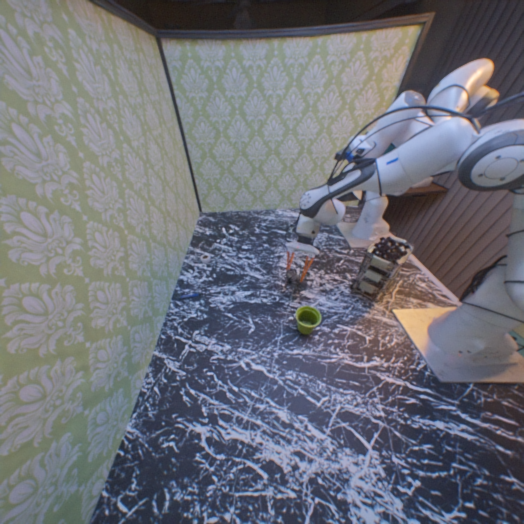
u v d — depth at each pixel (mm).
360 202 1556
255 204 1546
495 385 659
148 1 3758
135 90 746
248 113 1166
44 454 386
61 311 414
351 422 587
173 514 481
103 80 588
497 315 585
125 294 611
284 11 3919
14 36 388
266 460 534
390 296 919
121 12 684
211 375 689
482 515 481
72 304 437
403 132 705
